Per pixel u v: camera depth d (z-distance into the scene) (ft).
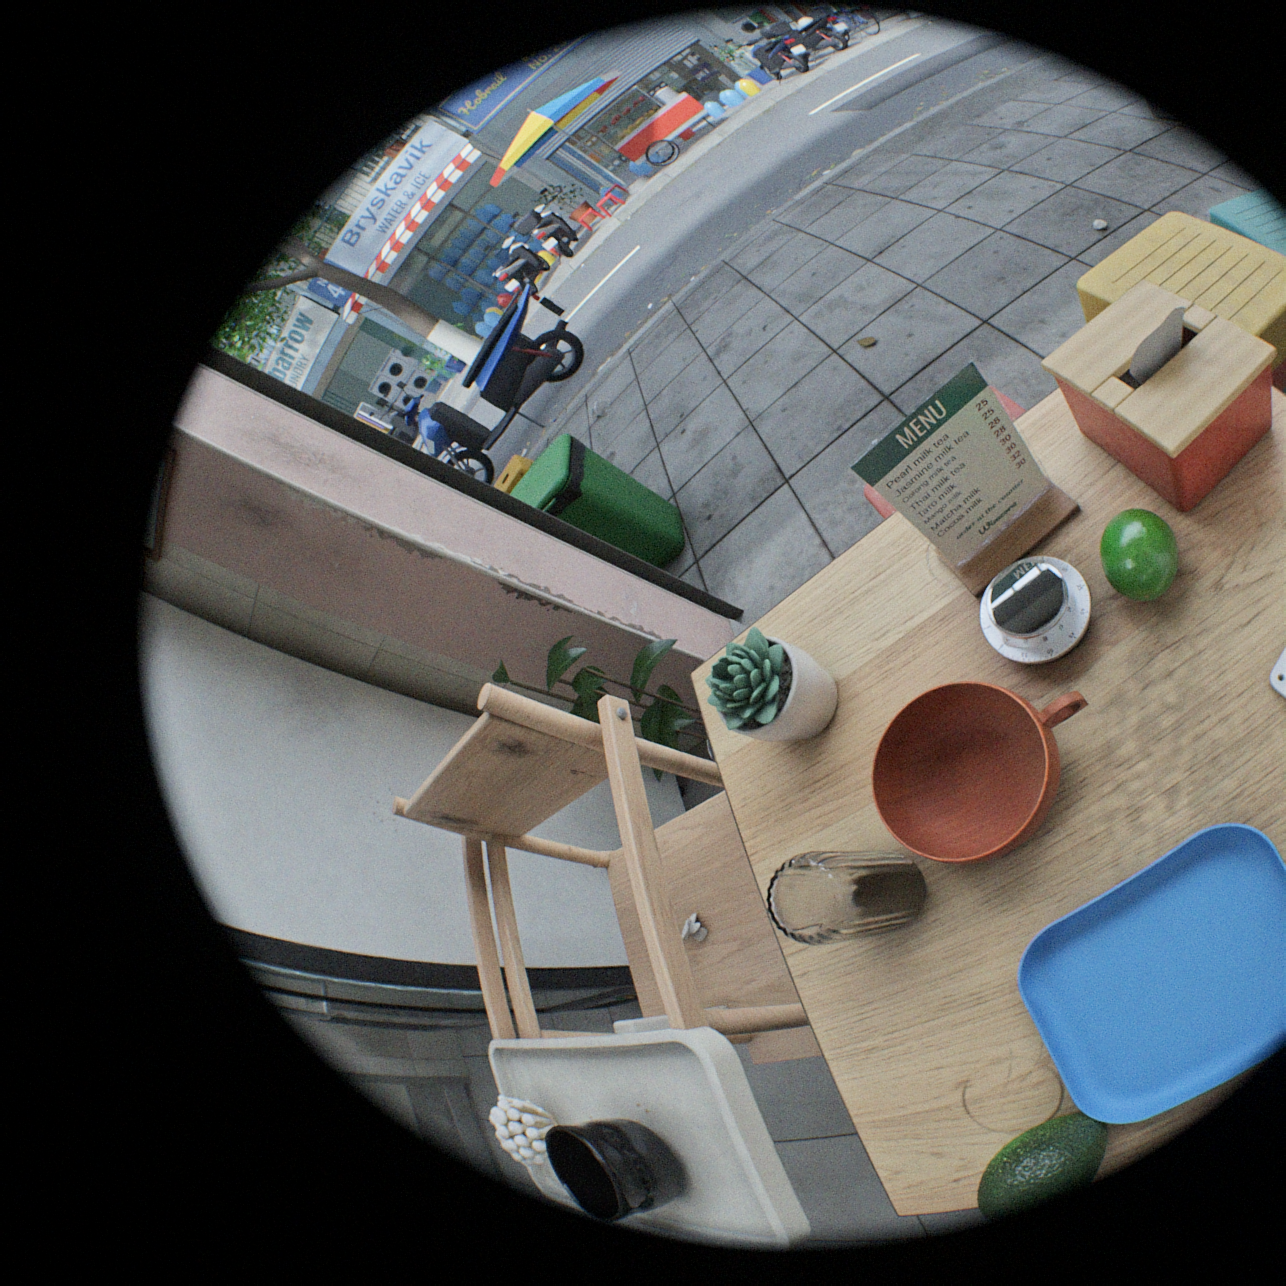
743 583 5.618
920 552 1.573
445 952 2.369
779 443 6.066
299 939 1.692
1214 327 0.898
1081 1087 0.772
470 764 1.820
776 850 1.517
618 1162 0.941
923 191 6.450
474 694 3.753
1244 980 0.693
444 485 3.140
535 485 5.453
